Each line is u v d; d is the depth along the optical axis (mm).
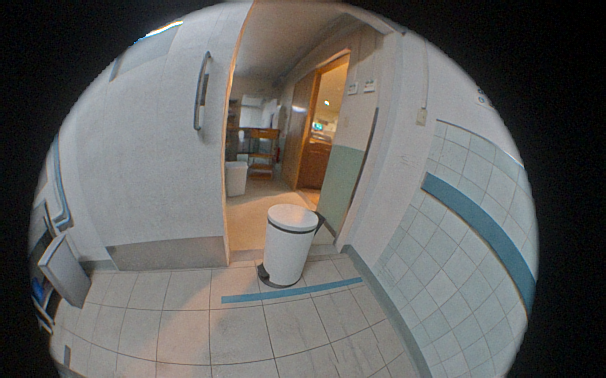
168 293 731
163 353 474
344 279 1039
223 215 751
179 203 611
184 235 733
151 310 617
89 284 491
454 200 365
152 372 377
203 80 274
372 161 774
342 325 761
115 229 531
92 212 384
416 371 487
